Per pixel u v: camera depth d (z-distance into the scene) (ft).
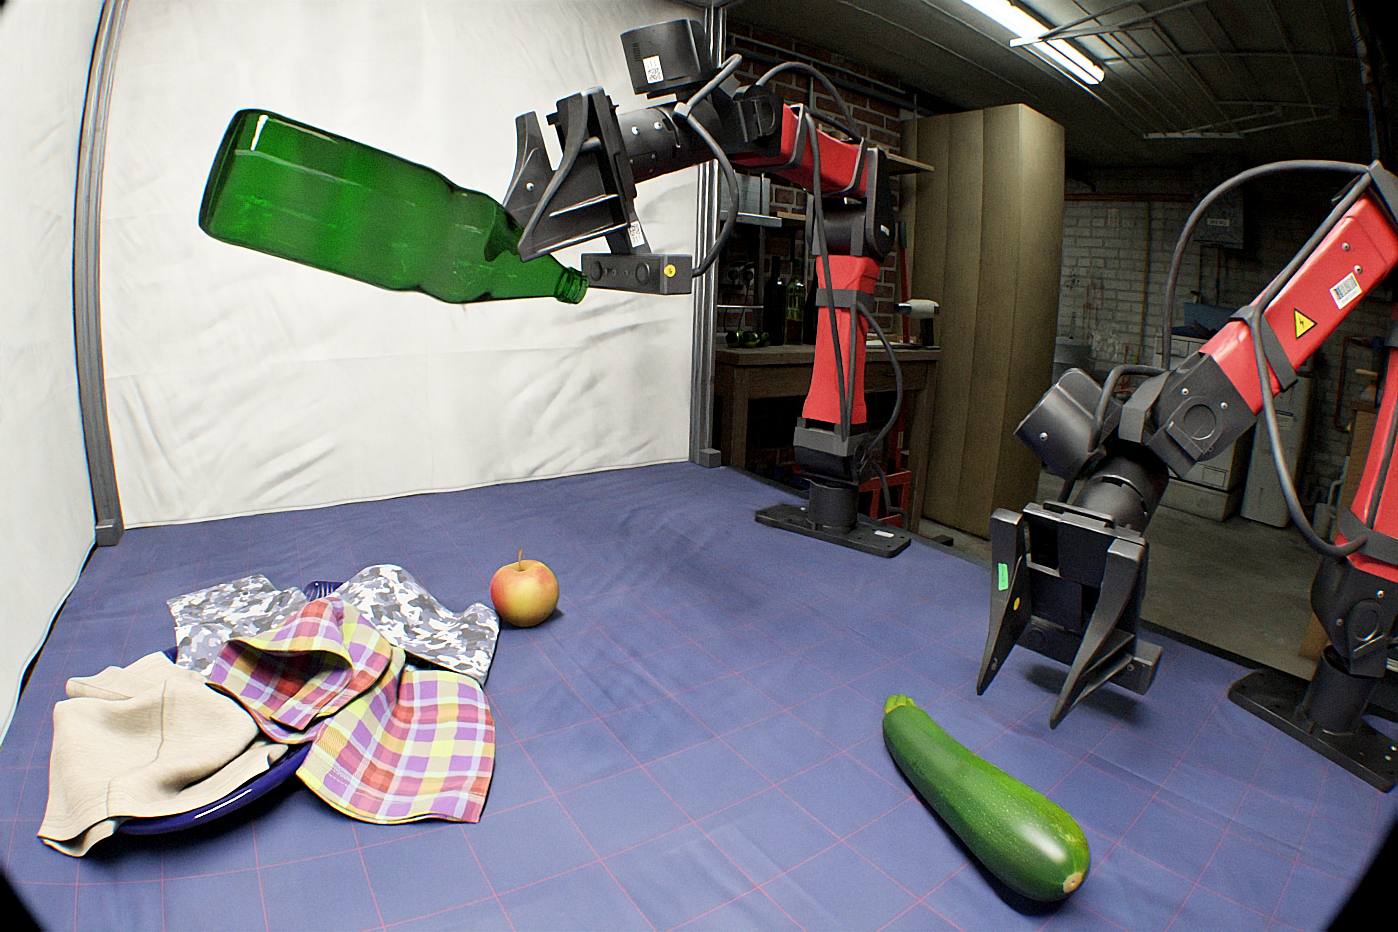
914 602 2.137
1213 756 1.198
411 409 3.020
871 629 1.958
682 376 3.790
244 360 2.540
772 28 8.016
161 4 1.925
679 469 3.723
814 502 2.715
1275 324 1.115
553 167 3.134
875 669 1.732
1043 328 9.204
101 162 1.947
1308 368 9.223
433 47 2.678
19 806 0.784
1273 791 1.017
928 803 1.205
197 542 2.302
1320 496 9.736
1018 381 9.038
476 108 2.864
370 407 2.891
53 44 1.298
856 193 2.332
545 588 1.872
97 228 2.006
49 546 1.599
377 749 1.249
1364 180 0.857
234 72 2.223
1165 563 8.360
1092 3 5.698
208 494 2.534
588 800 1.222
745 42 7.945
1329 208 8.813
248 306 2.505
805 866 1.057
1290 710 1.245
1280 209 9.814
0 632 1.110
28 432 1.505
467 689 1.493
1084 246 14.067
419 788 1.190
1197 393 1.225
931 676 1.688
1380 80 2.048
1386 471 0.951
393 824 1.090
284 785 1.135
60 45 1.360
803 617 2.037
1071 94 8.932
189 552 2.199
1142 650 1.329
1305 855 0.791
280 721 1.215
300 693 1.303
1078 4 5.821
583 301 3.387
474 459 3.228
